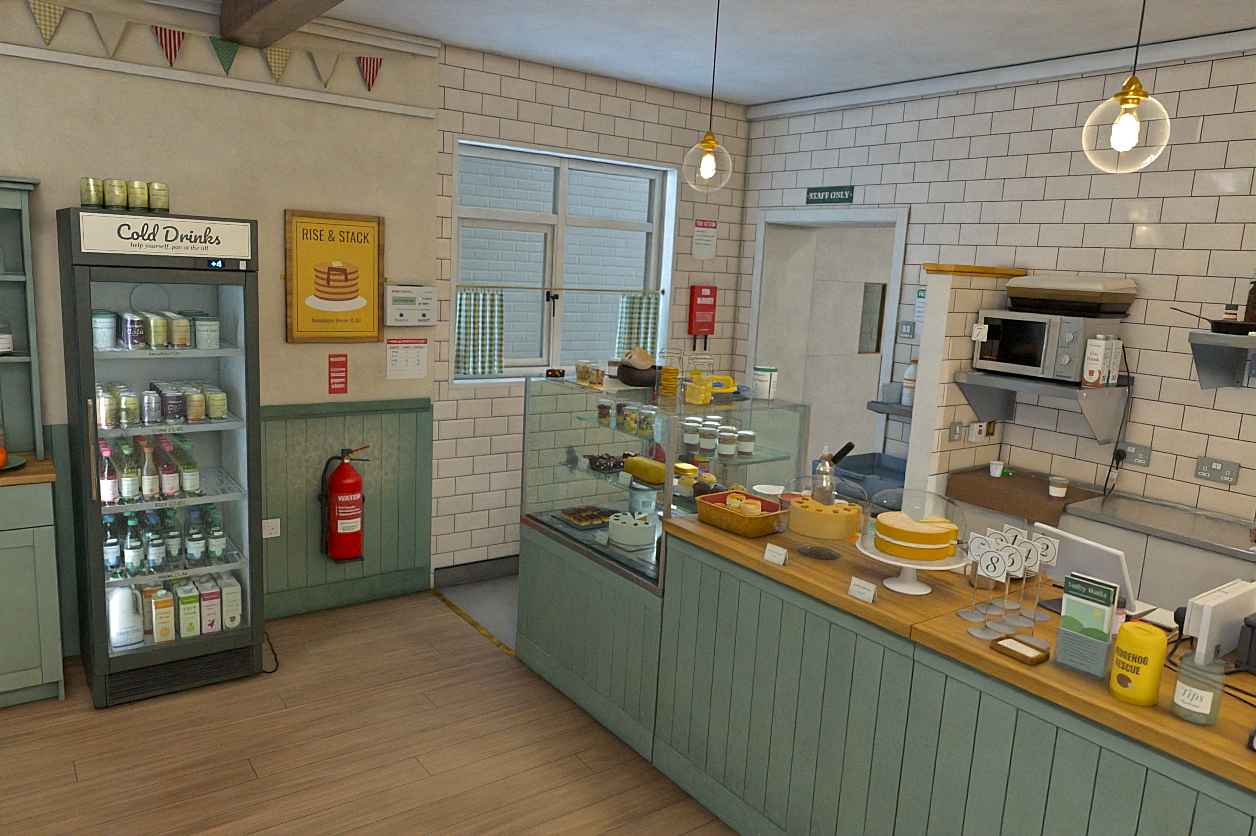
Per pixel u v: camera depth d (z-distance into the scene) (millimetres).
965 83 4202
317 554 4281
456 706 3481
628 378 3461
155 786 2871
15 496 3146
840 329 5962
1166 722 1761
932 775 2195
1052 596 2438
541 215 4834
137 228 3054
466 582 4784
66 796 2796
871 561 2651
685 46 4003
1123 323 3724
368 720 3343
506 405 4760
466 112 4347
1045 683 1912
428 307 4332
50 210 3418
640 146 4985
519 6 3507
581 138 4752
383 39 4020
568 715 3459
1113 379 3597
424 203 4297
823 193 4987
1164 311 3591
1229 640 2105
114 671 3252
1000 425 4166
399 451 4441
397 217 4230
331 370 4166
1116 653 1857
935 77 4348
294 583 4238
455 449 4627
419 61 4164
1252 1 2970
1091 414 3535
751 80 4650
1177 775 1729
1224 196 3397
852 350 6080
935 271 3793
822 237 5692
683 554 2941
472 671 3780
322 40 3895
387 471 4421
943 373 3824
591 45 4081
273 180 3875
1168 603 3270
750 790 2741
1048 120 3931
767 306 5483
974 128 4221
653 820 2836
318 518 4253
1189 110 3476
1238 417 3401
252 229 3278
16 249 3361
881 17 3387
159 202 3248
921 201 4482
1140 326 3669
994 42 3654
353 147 4053
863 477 4198
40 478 3172
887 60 4058
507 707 3495
